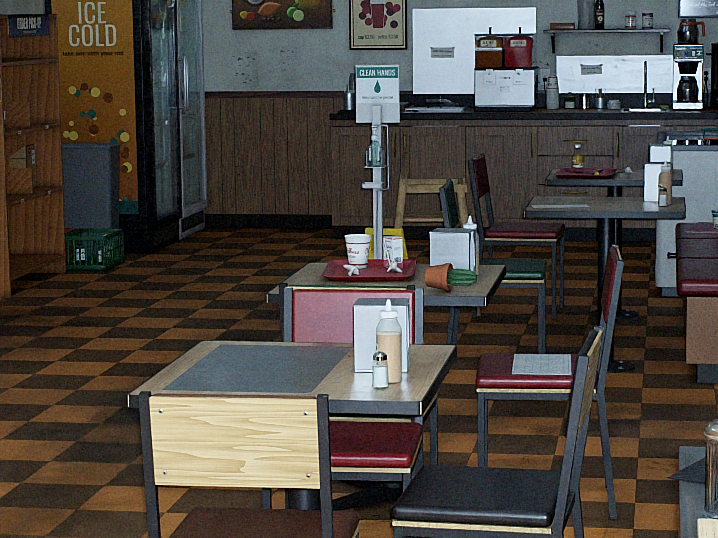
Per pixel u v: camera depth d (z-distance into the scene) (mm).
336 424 5121
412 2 13151
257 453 3800
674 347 8666
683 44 12411
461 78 13167
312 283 5875
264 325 9401
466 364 8317
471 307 9883
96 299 10310
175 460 3829
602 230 8096
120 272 11357
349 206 12767
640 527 5699
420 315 5156
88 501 6078
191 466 3828
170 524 5795
